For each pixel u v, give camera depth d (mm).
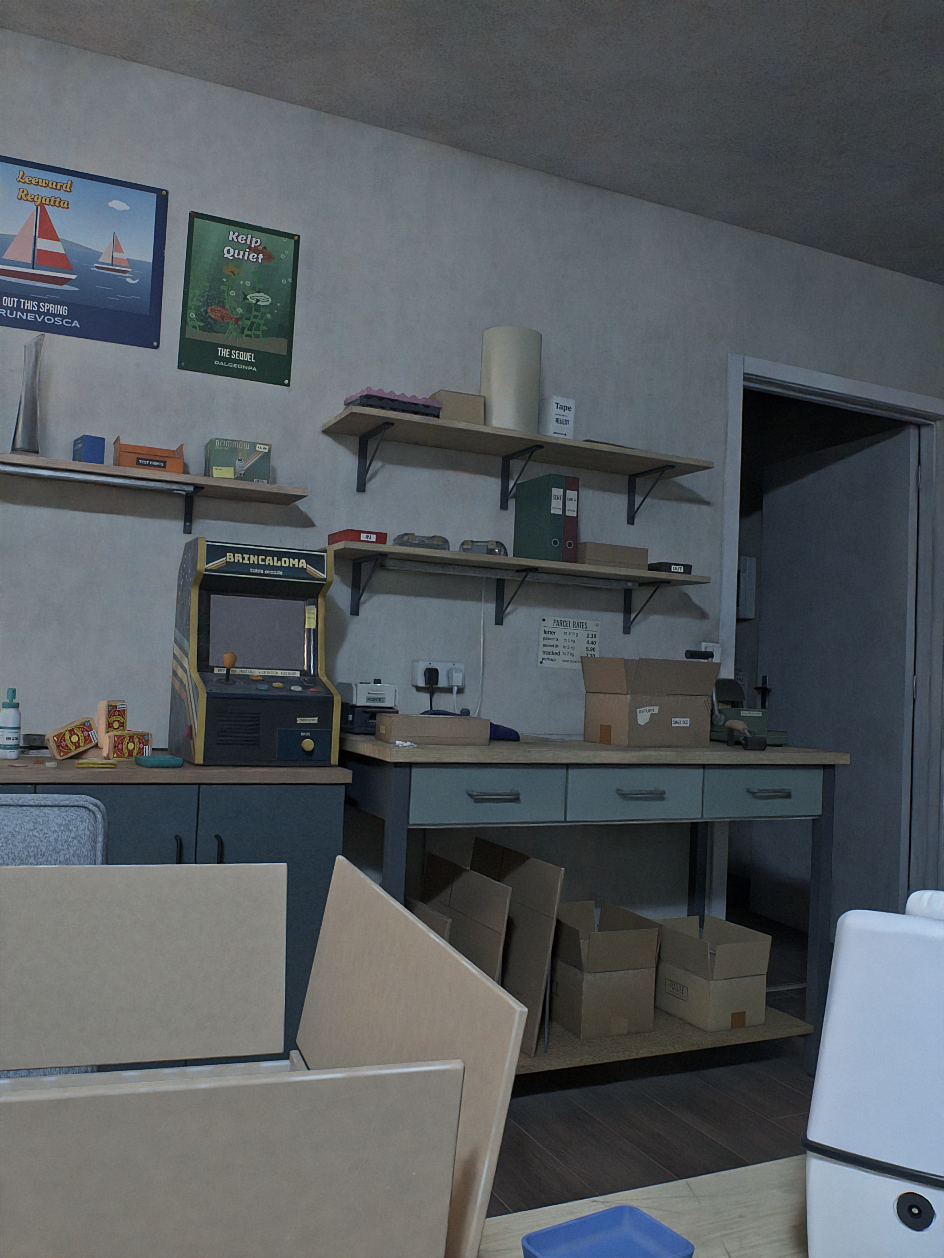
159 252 2681
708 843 3366
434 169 3018
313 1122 229
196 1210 223
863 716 4134
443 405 2818
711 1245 504
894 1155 415
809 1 2308
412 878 2933
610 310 3260
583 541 3197
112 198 2634
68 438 2579
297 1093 227
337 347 2880
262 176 2802
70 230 2590
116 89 2646
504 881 2718
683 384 3371
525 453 2983
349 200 2906
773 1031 2698
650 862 3270
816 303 3621
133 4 2426
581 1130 2376
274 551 2439
